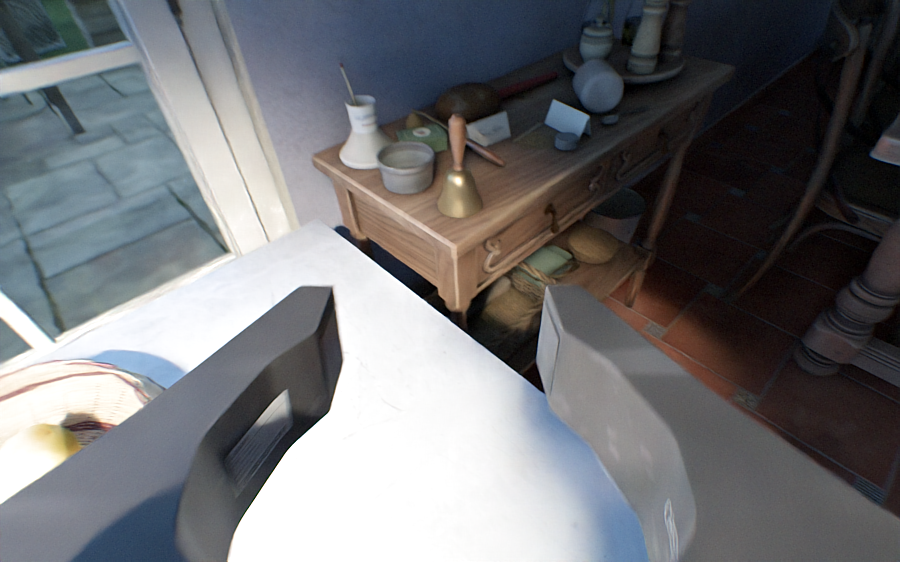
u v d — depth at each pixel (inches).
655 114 34.61
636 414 3.41
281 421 3.89
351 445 19.43
